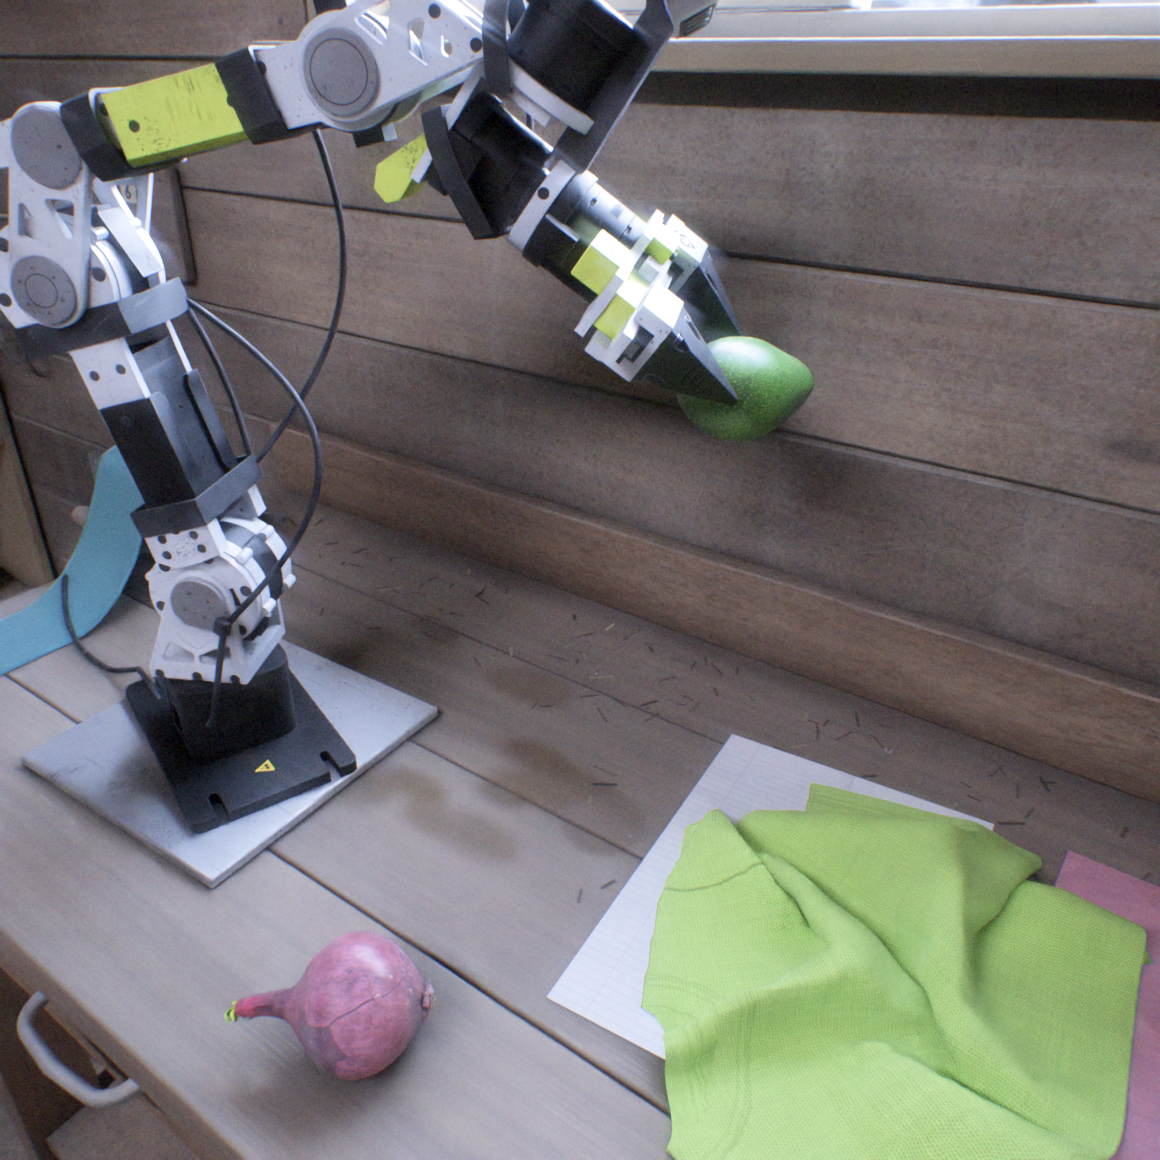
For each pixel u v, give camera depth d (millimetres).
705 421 579
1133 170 604
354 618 967
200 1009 570
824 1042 547
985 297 683
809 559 852
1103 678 723
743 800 732
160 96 527
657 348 512
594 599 996
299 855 680
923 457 755
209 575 677
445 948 610
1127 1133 505
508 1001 576
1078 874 666
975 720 793
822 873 656
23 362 1495
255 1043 550
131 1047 548
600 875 665
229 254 1164
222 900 643
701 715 827
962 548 766
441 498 1075
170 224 1179
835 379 773
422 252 980
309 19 950
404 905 640
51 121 535
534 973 593
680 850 685
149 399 619
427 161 534
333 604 991
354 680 853
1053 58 570
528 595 1010
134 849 684
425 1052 546
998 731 784
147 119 533
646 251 550
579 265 508
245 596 685
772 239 759
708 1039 529
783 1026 545
